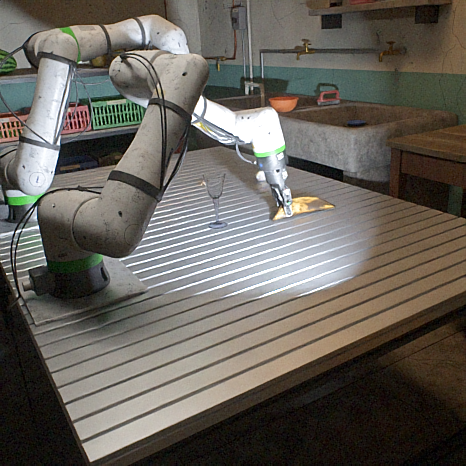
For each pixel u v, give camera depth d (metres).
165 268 1.400
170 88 1.172
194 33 4.896
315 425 1.786
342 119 3.188
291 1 3.631
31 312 1.188
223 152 2.757
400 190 2.326
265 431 1.772
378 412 1.830
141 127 1.169
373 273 1.306
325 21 3.179
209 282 1.306
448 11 2.583
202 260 1.437
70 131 4.140
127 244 1.100
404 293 1.200
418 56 2.801
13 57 3.903
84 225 1.110
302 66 3.687
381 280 1.278
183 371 0.964
